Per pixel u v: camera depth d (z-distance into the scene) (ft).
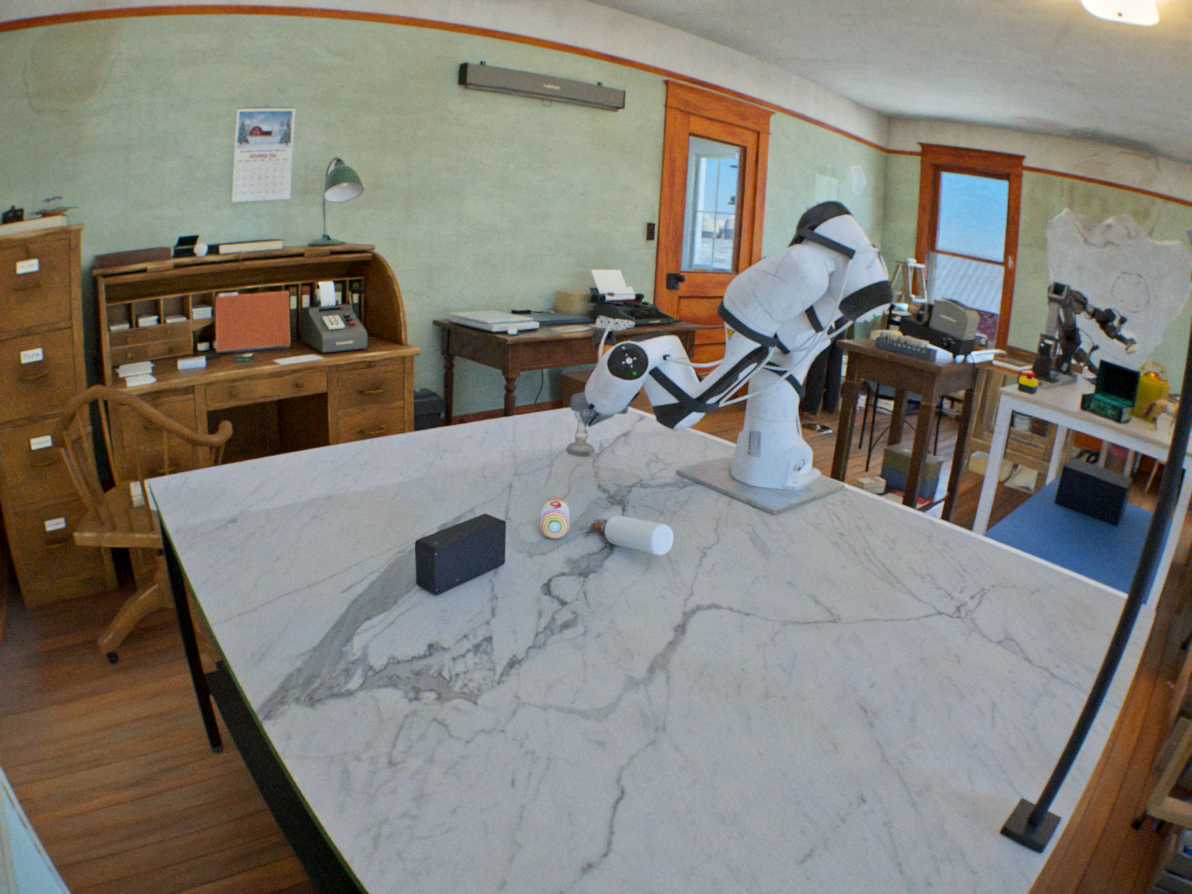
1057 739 2.391
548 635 3.179
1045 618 3.361
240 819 4.647
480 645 3.066
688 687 2.852
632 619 3.347
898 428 8.814
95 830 4.110
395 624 3.167
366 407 8.856
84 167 7.466
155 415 5.276
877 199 19.969
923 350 6.973
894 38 11.176
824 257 3.670
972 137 17.361
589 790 2.266
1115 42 7.304
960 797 2.155
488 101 11.249
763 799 2.228
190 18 7.617
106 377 6.709
